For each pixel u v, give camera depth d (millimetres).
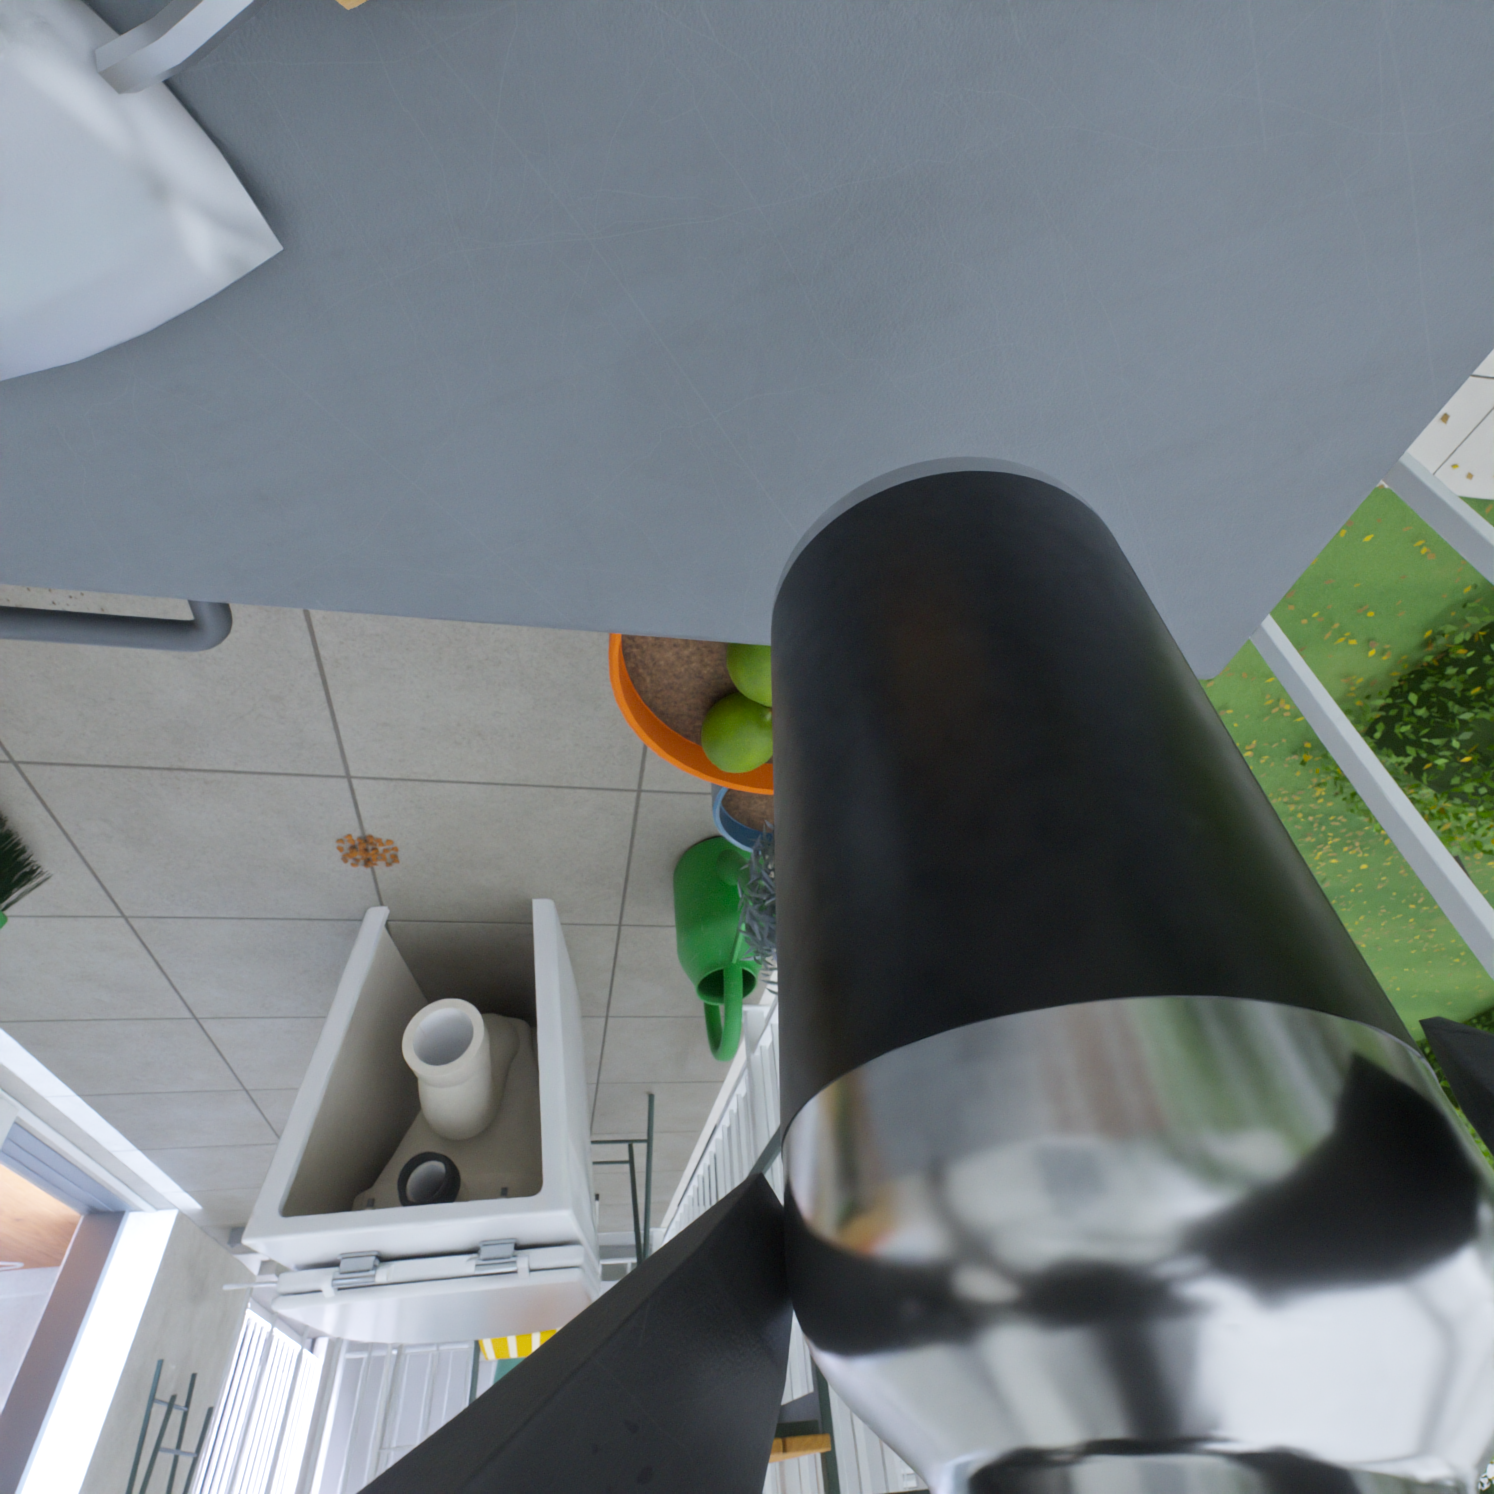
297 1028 1759
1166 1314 64
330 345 229
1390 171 220
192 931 1447
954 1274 70
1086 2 189
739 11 185
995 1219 69
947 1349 70
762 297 229
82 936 1430
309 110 192
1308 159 216
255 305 221
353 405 242
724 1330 86
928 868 93
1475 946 385
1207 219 224
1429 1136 72
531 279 221
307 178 201
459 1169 1358
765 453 264
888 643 122
